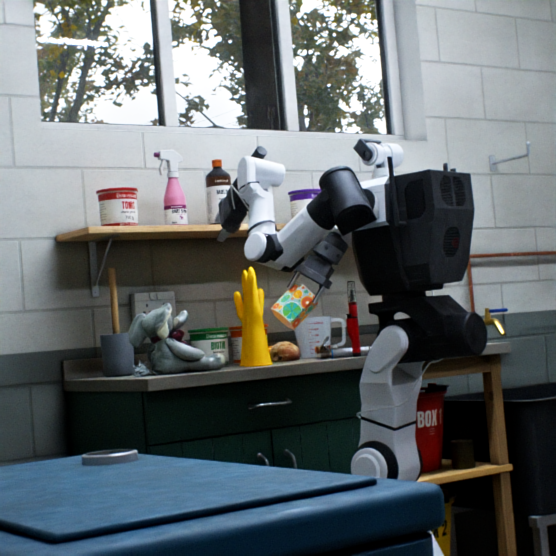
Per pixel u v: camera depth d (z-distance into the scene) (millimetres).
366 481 1656
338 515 1537
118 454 2119
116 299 3537
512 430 3974
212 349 3592
